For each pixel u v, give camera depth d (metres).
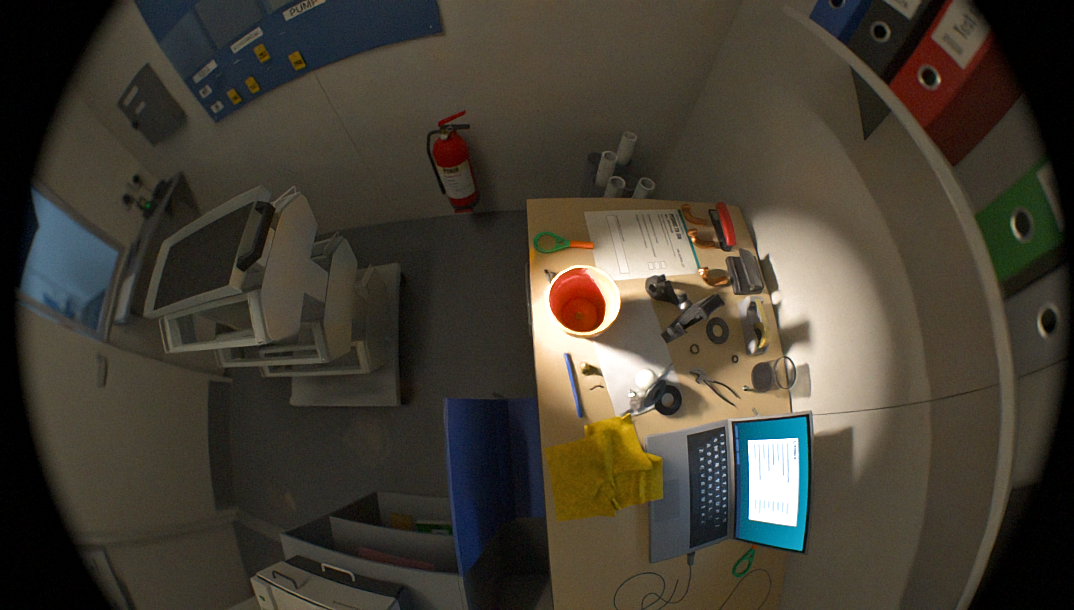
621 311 0.693
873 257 0.364
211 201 0.976
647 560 0.504
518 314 1.449
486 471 0.700
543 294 0.705
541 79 0.871
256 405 1.215
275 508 1.020
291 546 0.471
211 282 0.411
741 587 0.450
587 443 0.589
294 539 0.482
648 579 0.485
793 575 0.419
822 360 0.527
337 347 0.761
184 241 0.451
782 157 0.590
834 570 0.292
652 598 0.464
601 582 0.486
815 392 0.542
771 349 0.672
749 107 0.658
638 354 0.661
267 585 0.274
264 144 0.829
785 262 0.656
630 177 1.138
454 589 0.490
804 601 0.325
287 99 0.685
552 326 0.681
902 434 0.257
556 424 0.612
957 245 0.149
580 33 0.692
